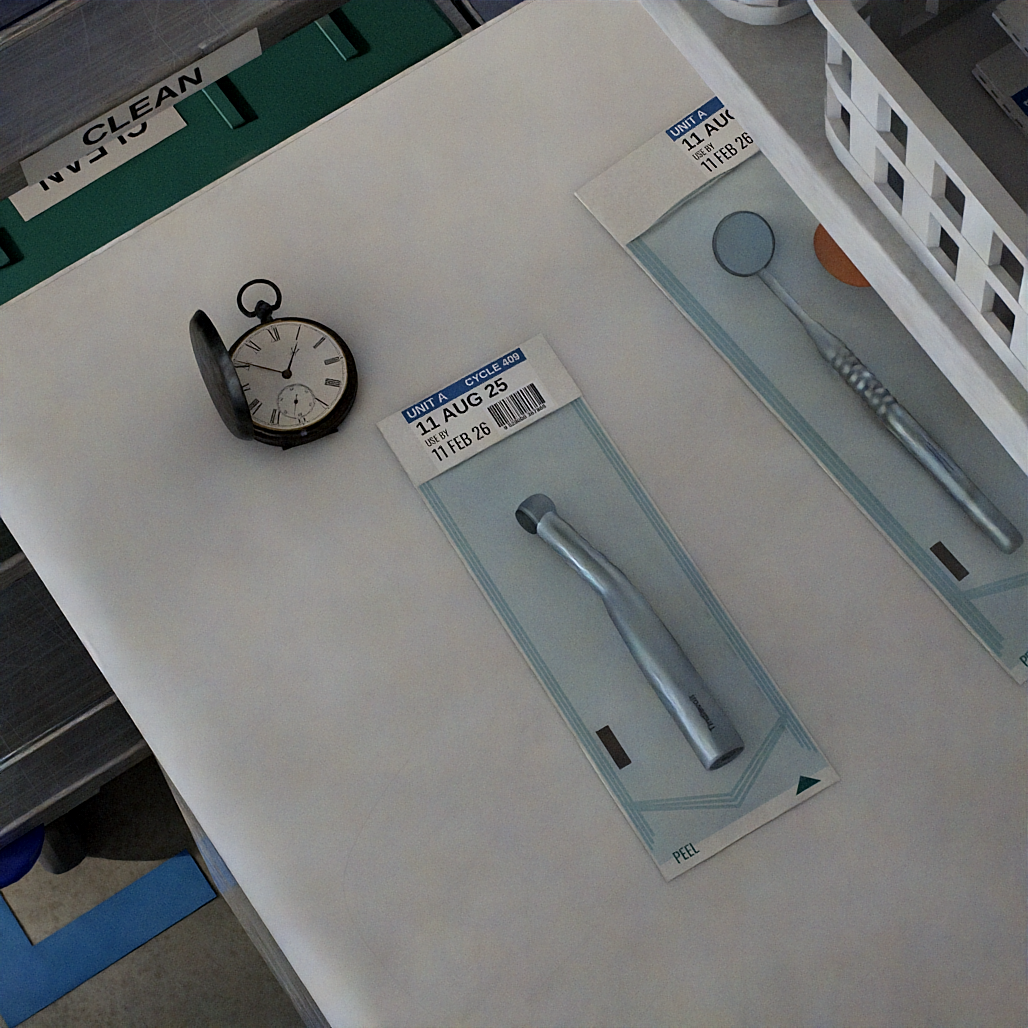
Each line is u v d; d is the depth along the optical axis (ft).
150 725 3.159
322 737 3.124
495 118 3.437
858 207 1.767
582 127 3.429
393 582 3.196
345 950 3.028
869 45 1.604
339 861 3.067
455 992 3.006
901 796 3.082
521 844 3.070
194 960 5.988
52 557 3.232
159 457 3.266
